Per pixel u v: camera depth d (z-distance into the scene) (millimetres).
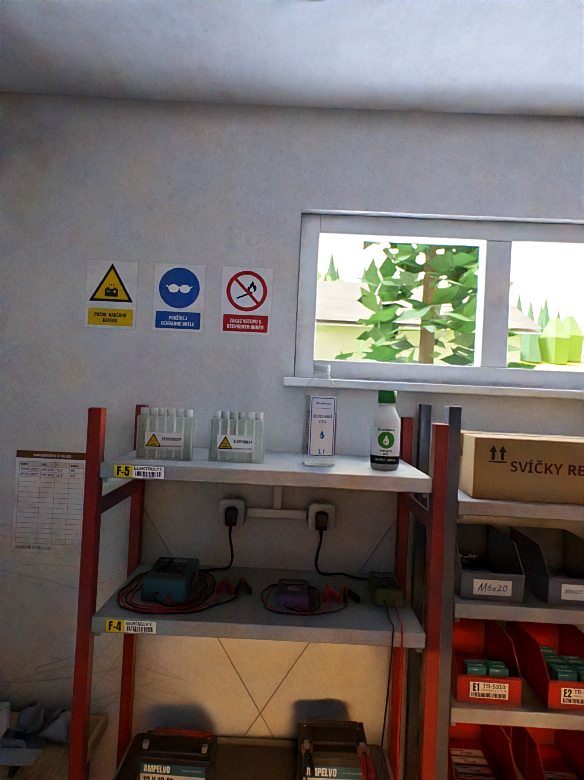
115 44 1564
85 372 1842
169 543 1836
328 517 1790
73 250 1845
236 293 1839
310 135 1842
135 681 1833
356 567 1830
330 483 1374
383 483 1373
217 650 1832
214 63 1627
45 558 1839
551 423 1829
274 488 1814
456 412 1460
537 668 1547
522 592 1491
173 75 1700
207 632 1374
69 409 1842
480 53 1527
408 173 1839
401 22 1417
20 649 1837
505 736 1569
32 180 1848
